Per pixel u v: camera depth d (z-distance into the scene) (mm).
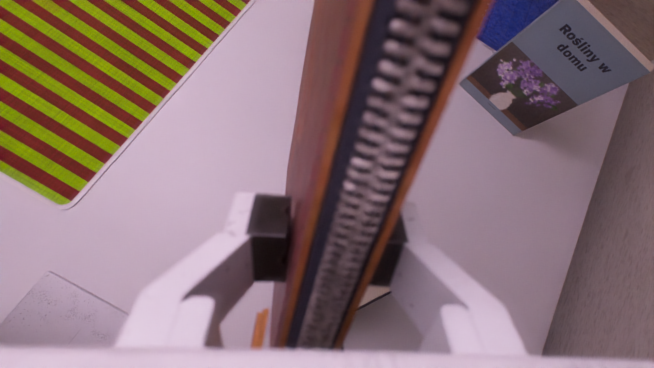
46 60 504
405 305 88
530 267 653
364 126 51
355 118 50
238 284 82
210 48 572
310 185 67
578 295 768
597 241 805
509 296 629
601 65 507
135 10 552
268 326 511
